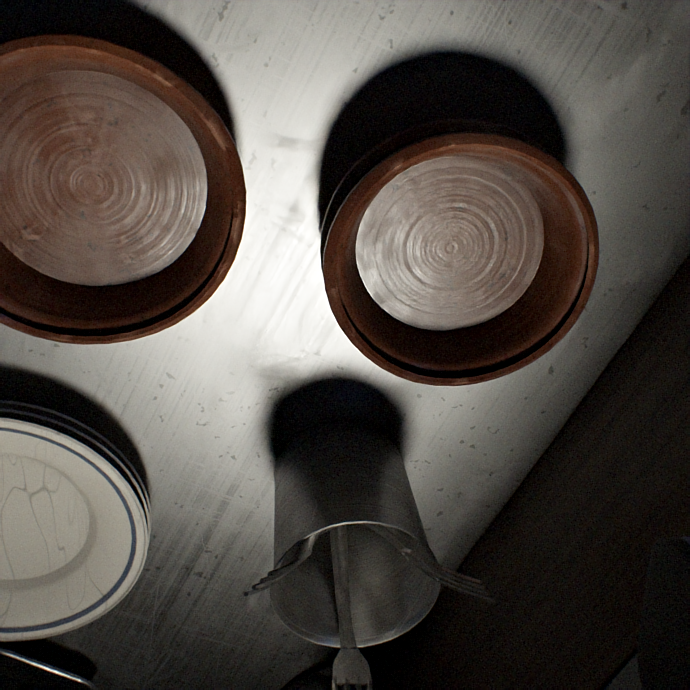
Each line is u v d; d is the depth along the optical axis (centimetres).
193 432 46.6
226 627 53.3
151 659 53.9
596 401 46.6
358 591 45.0
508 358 39.7
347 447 44.5
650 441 41.2
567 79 39.7
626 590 38.6
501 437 48.7
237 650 54.3
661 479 39.5
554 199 37.2
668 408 41.0
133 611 52.0
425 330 41.3
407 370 39.3
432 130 36.6
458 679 47.9
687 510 37.2
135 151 38.8
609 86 40.0
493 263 40.1
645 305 45.6
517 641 44.4
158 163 39.1
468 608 49.9
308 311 43.9
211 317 43.5
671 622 9.3
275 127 39.5
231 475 48.1
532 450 49.3
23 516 45.6
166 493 48.3
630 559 39.2
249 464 47.9
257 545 50.6
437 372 39.6
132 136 38.5
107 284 41.6
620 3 38.4
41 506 45.4
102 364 44.2
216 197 38.7
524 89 39.7
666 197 42.9
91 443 43.1
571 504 44.9
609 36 39.0
